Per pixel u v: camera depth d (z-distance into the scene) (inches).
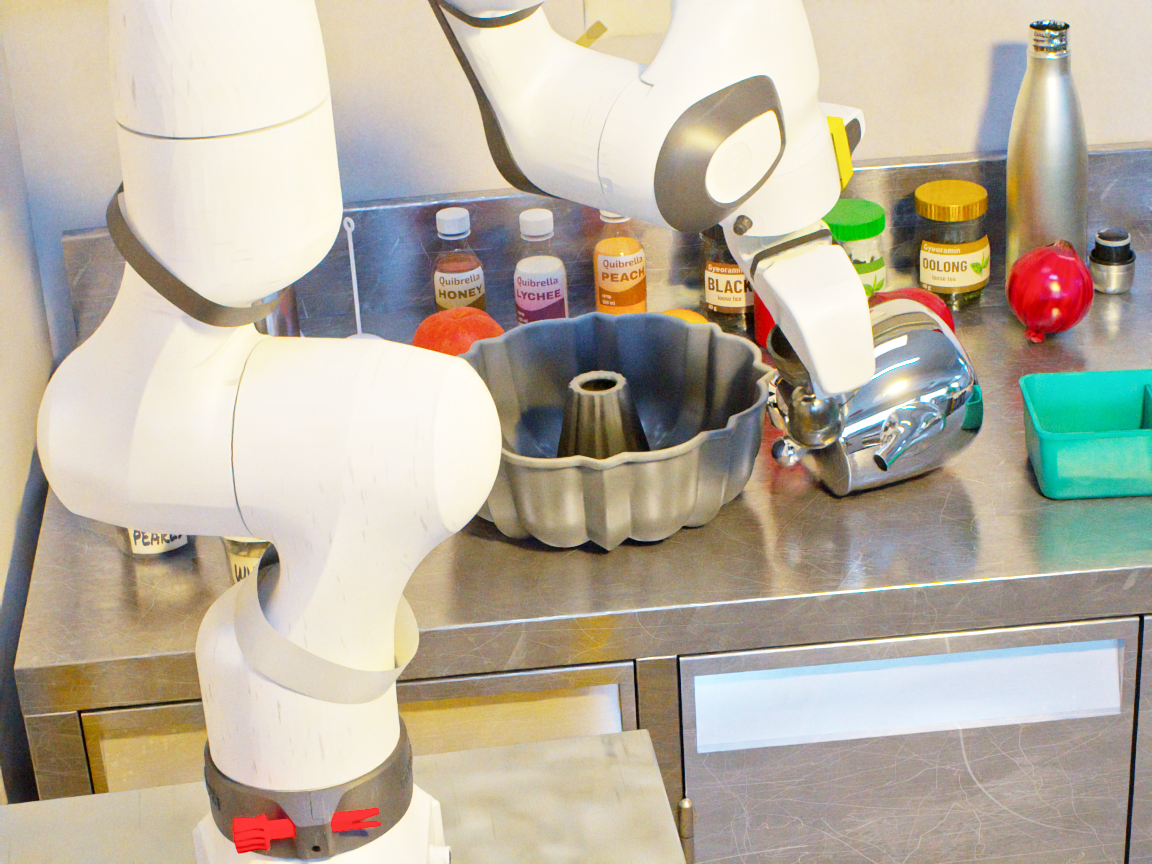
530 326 83.60
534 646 76.20
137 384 54.90
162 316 53.89
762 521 79.69
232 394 55.36
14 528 84.89
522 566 78.33
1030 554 76.99
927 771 79.39
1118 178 93.76
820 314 67.98
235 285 53.13
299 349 55.90
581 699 78.02
